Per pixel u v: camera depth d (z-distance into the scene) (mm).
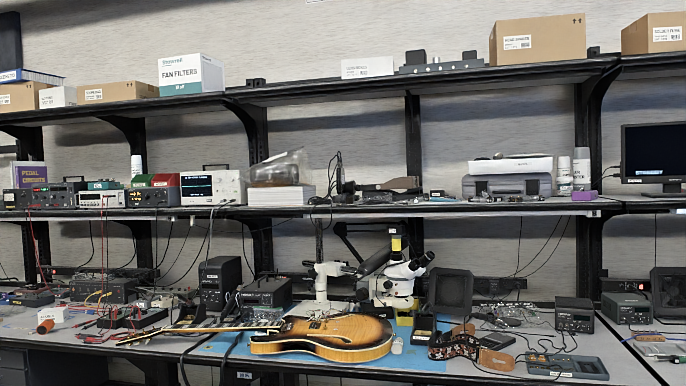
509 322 1750
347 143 2294
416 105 2061
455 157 2163
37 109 2171
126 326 1875
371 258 1809
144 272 2412
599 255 1901
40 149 2663
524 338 1613
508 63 1661
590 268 1938
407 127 2077
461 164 2158
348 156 2297
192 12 2475
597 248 1902
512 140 2093
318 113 2324
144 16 2554
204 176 2031
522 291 2120
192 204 2053
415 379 1361
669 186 1647
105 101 2117
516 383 1287
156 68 2553
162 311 1987
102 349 1658
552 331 1669
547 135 2053
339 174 1957
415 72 1790
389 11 2203
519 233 2109
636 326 1678
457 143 2157
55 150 2771
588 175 1792
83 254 2760
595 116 1875
